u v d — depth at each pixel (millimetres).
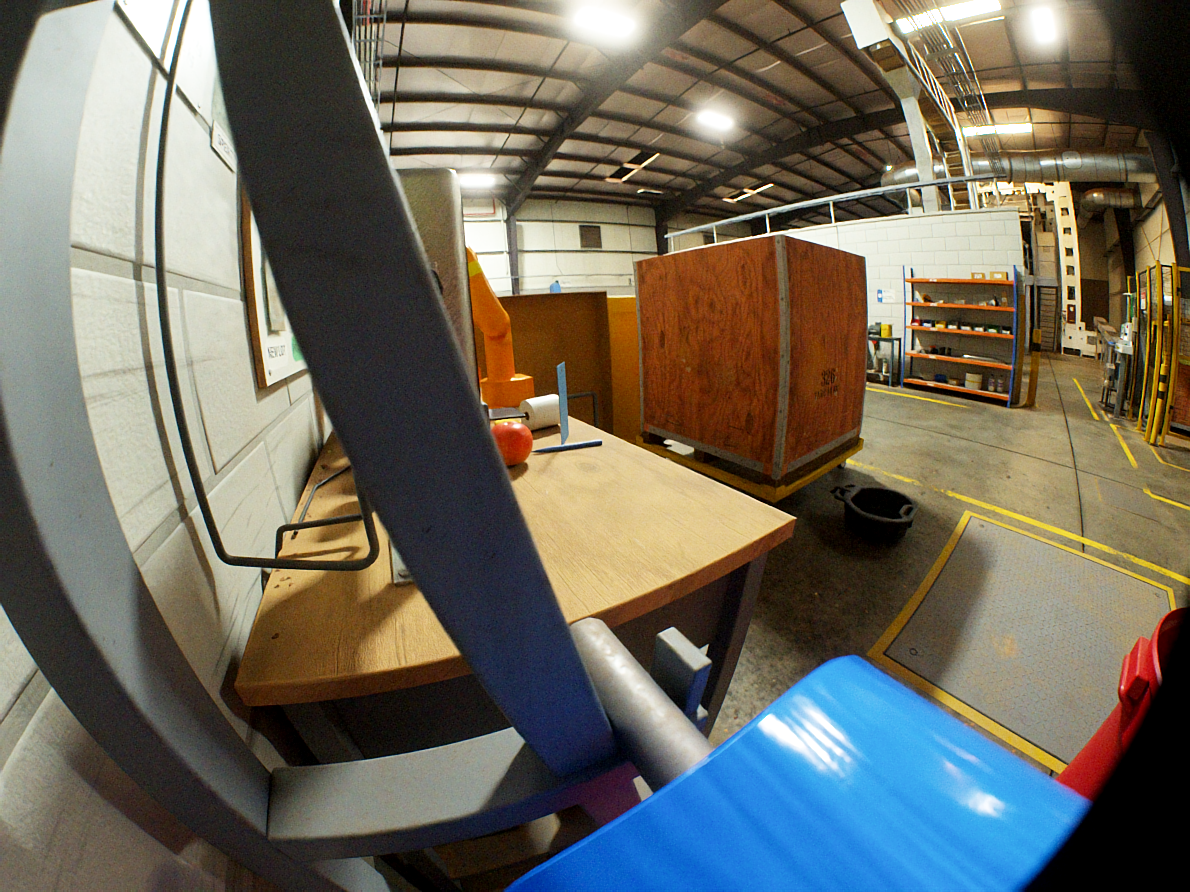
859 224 4576
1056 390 2441
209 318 375
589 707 119
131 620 80
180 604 223
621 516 481
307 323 73
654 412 2714
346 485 662
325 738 277
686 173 15786
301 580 384
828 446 1952
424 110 9932
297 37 59
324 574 397
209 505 294
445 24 6326
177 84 233
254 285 509
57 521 61
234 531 366
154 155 228
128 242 209
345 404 78
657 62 7986
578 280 19605
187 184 302
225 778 87
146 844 67
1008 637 524
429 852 383
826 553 1465
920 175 3543
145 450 227
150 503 221
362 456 81
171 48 200
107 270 186
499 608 98
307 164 67
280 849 85
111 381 192
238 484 407
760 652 1054
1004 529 1004
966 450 1934
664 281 2388
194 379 331
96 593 69
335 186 69
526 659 104
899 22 3355
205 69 282
